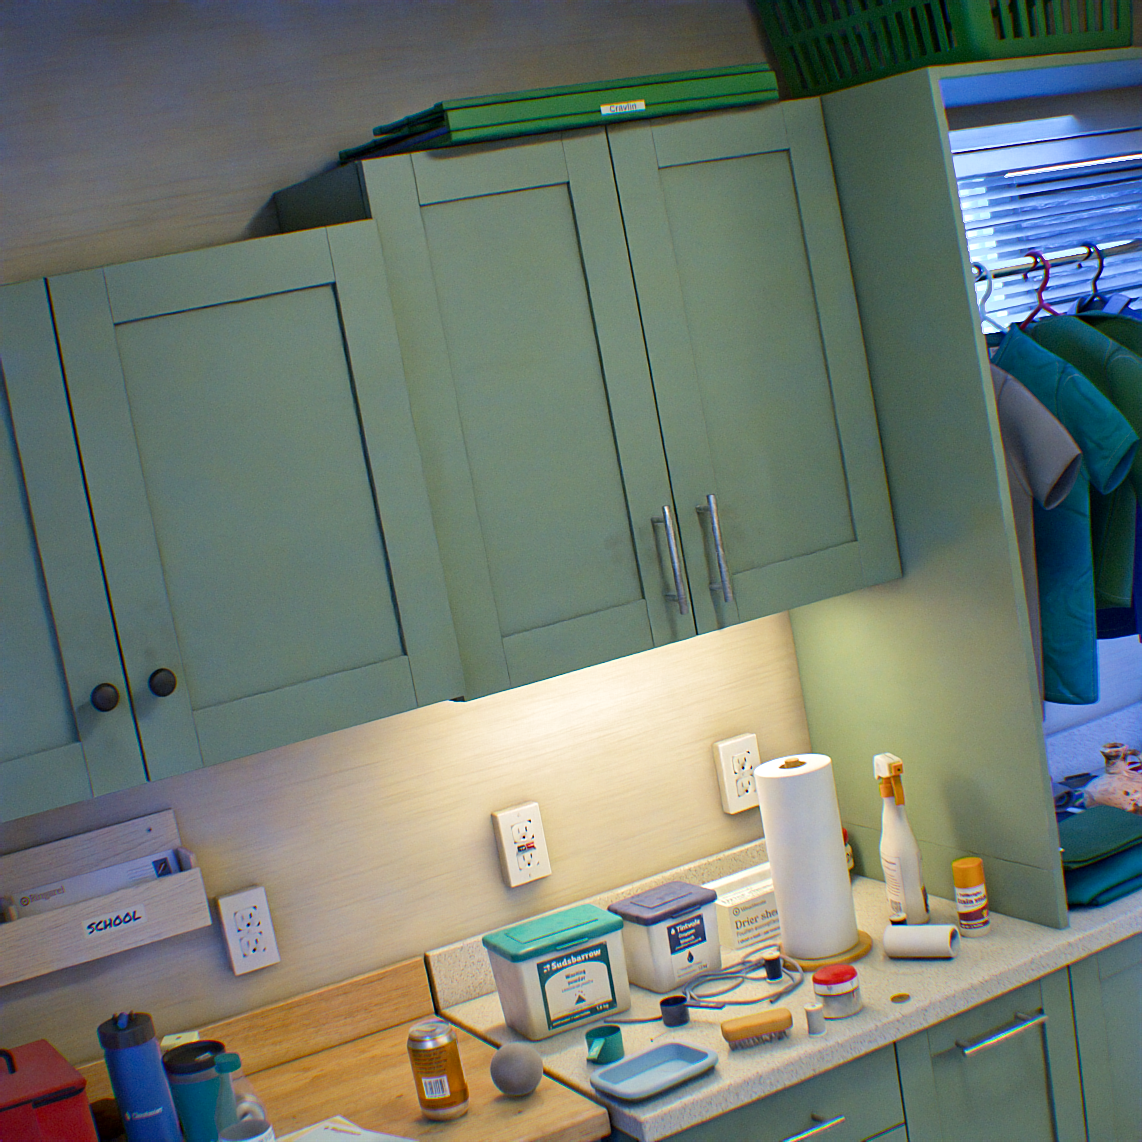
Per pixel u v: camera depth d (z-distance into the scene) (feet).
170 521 7.939
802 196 9.444
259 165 9.332
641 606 9.110
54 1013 9.004
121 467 7.812
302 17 9.399
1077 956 9.167
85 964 9.068
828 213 9.515
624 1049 8.898
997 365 9.917
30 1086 7.937
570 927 9.305
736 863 10.616
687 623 9.224
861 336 9.625
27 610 7.682
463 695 8.529
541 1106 8.419
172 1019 9.270
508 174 8.732
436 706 9.850
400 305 8.519
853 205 9.470
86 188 8.952
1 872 8.843
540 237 8.843
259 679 8.134
